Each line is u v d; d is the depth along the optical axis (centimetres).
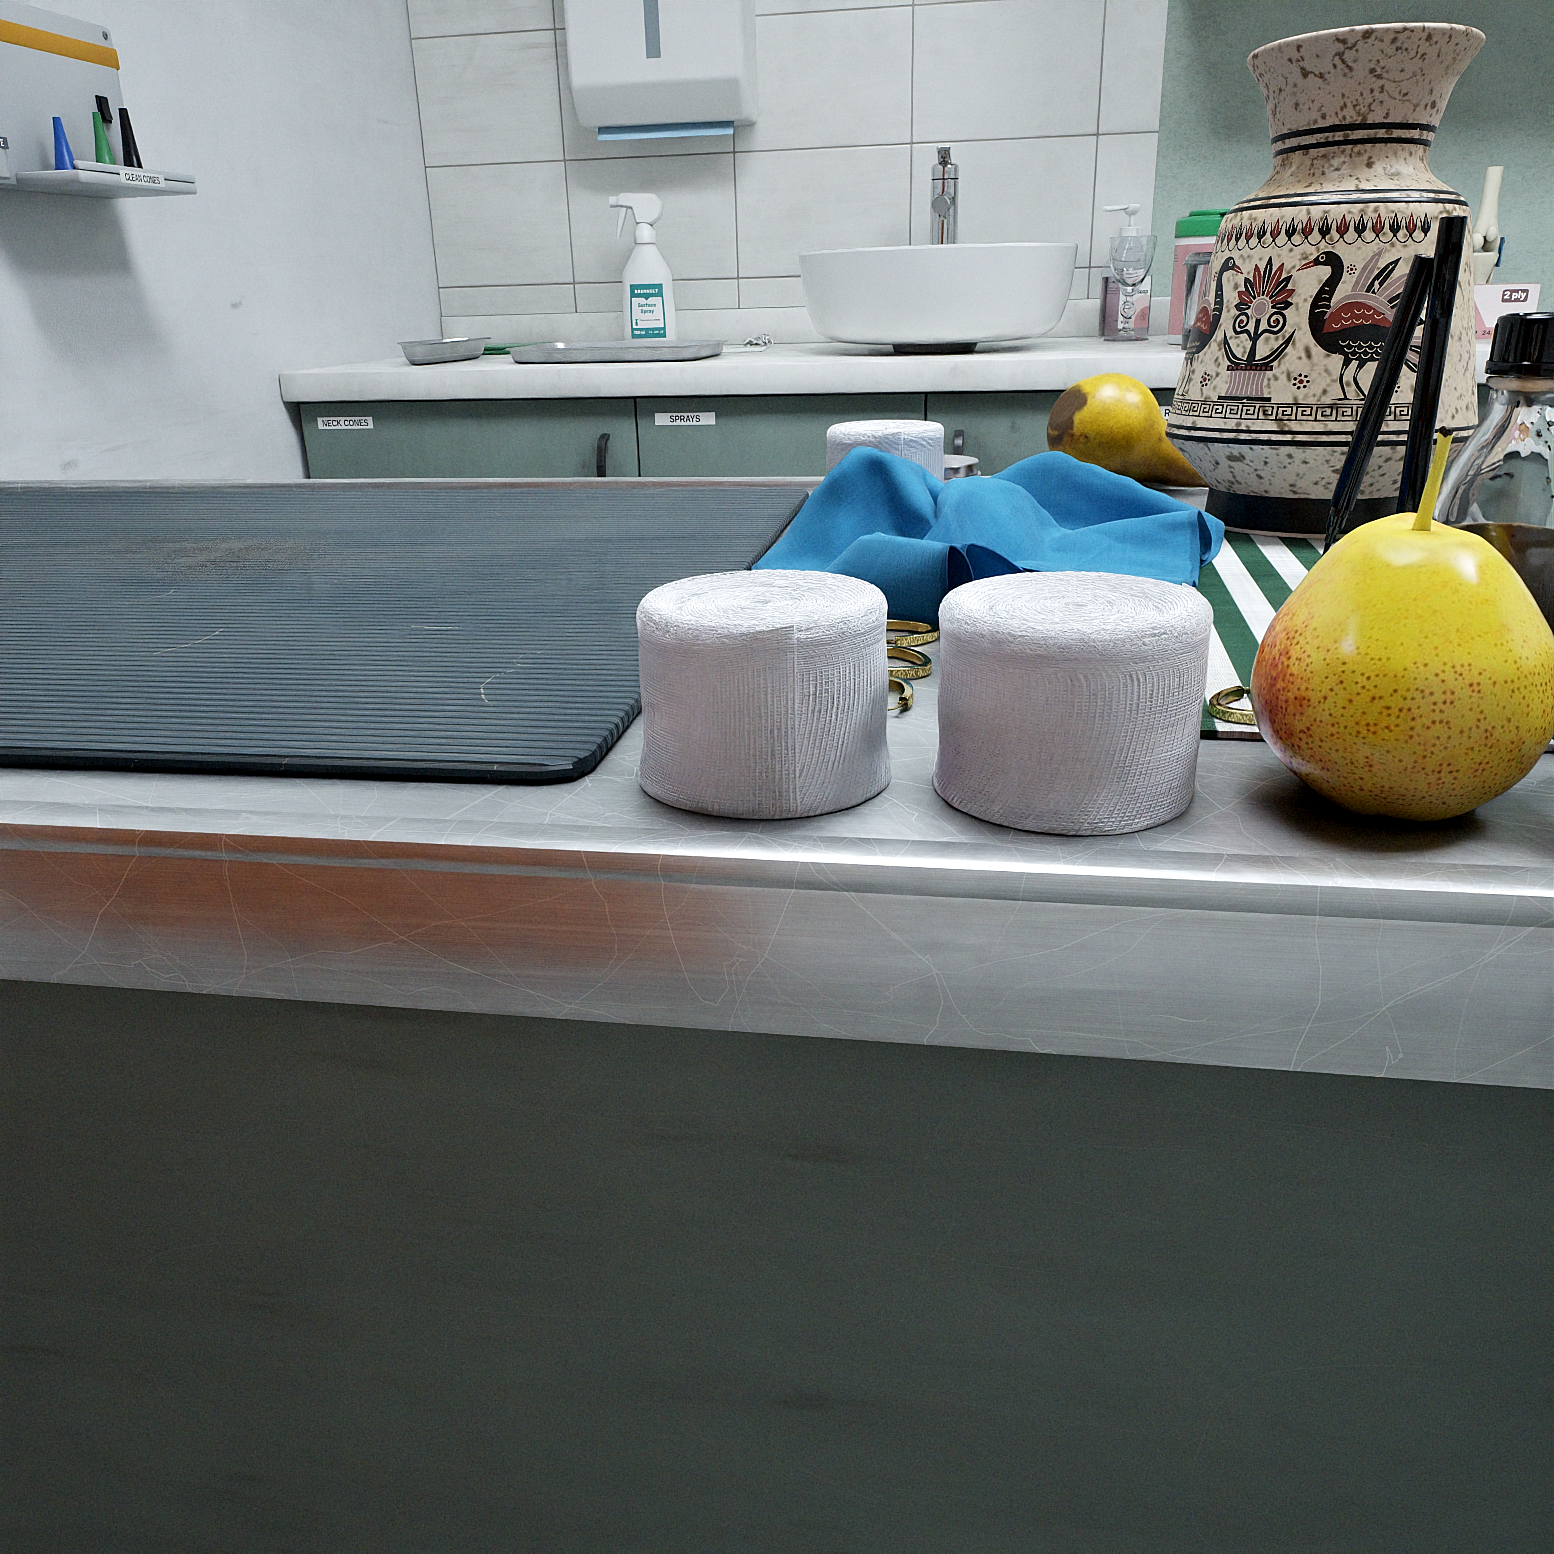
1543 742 29.1
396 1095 37.0
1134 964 27.7
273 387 181.1
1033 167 209.5
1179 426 63.9
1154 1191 33.7
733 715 31.1
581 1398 40.0
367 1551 44.5
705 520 70.1
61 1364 43.7
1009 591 34.1
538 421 179.7
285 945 31.4
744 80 201.6
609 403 177.1
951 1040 29.1
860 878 28.1
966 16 203.5
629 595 53.4
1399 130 57.2
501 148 222.6
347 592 55.5
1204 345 62.3
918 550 48.4
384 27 209.7
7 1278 42.6
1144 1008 28.0
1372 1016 27.2
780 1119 35.0
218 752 36.2
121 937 32.2
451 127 222.8
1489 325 175.0
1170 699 30.1
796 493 78.3
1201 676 30.9
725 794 32.0
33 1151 40.3
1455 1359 34.0
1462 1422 34.7
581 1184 37.0
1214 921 27.0
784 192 217.3
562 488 86.2
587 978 30.2
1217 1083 32.3
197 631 49.6
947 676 32.1
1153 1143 33.2
